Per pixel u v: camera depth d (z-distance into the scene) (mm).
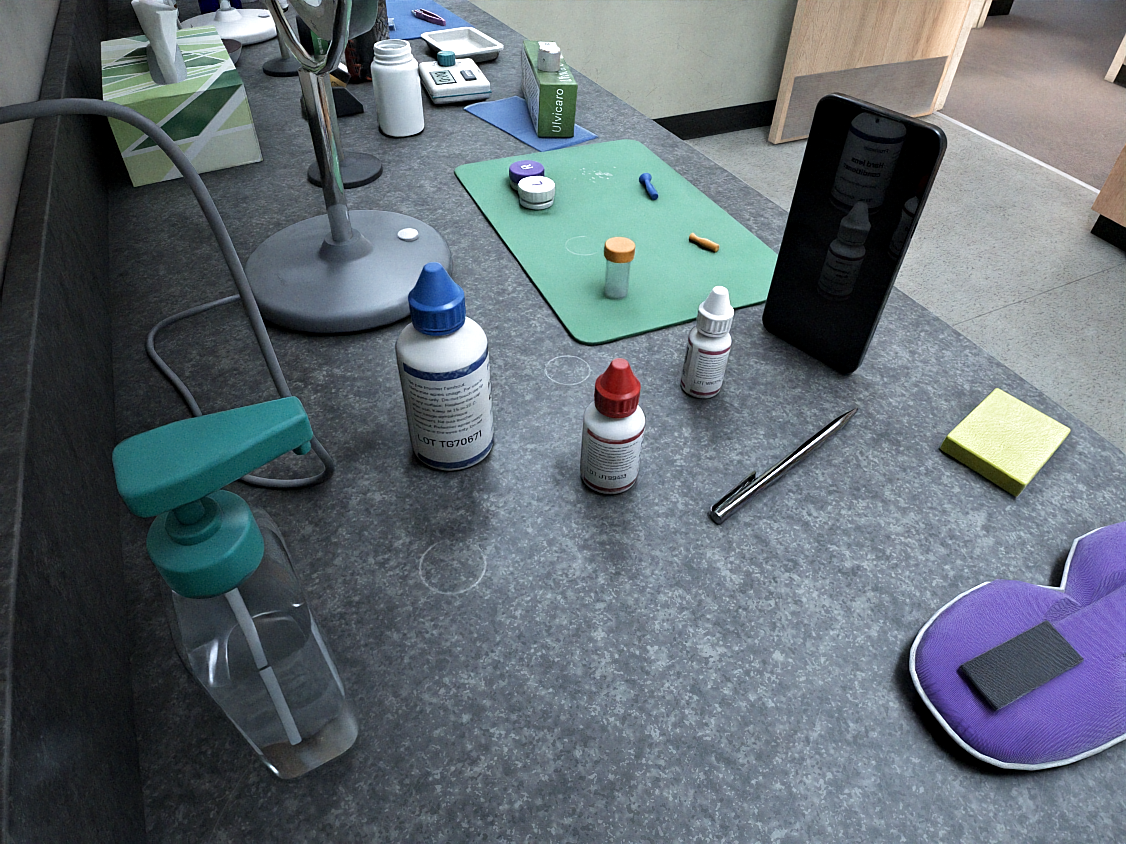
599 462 367
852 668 314
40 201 410
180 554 199
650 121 769
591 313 501
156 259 547
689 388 441
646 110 2560
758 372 463
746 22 2504
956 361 477
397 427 418
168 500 181
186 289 518
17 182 424
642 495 385
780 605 338
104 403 403
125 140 609
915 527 373
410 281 498
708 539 365
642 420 361
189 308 500
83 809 213
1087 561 336
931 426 430
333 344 474
